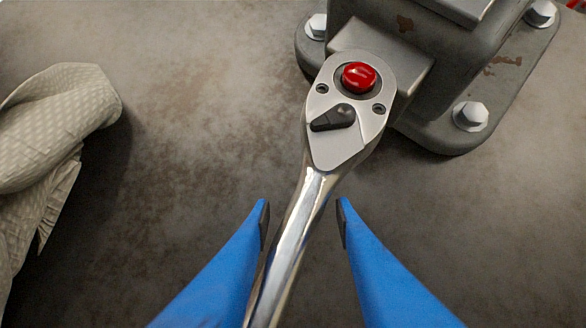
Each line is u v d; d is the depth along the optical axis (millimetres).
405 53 173
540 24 242
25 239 206
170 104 259
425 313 61
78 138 211
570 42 260
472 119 211
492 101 224
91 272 218
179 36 282
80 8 299
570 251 207
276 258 105
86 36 287
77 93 220
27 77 275
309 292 207
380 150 237
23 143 190
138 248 222
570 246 208
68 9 299
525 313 197
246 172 236
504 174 226
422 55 172
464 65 163
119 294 212
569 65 253
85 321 208
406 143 238
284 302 100
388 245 214
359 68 133
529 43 238
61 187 224
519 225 214
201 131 250
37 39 289
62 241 226
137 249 222
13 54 285
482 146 234
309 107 128
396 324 59
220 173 237
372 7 173
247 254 88
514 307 198
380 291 69
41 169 192
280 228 112
